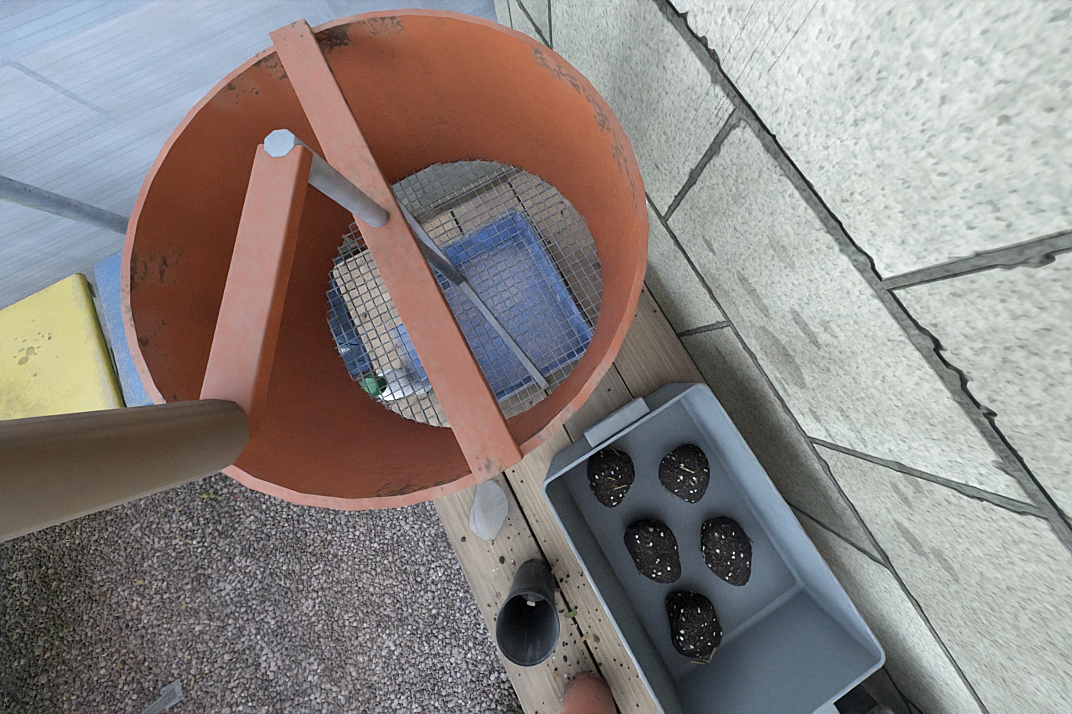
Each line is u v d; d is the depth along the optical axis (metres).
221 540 1.110
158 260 0.180
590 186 0.254
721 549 0.385
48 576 1.104
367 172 0.169
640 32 0.299
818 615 0.384
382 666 1.039
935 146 0.156
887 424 0.265
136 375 0.598
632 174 0.172
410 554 1.095
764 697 0.344
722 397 0.561
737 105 0.244
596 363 0.166
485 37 0.199
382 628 1.055
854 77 0.171
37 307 0.625
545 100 0.220
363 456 0.195
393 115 0.260
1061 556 0.196
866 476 0.321
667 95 0.308
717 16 0.223
